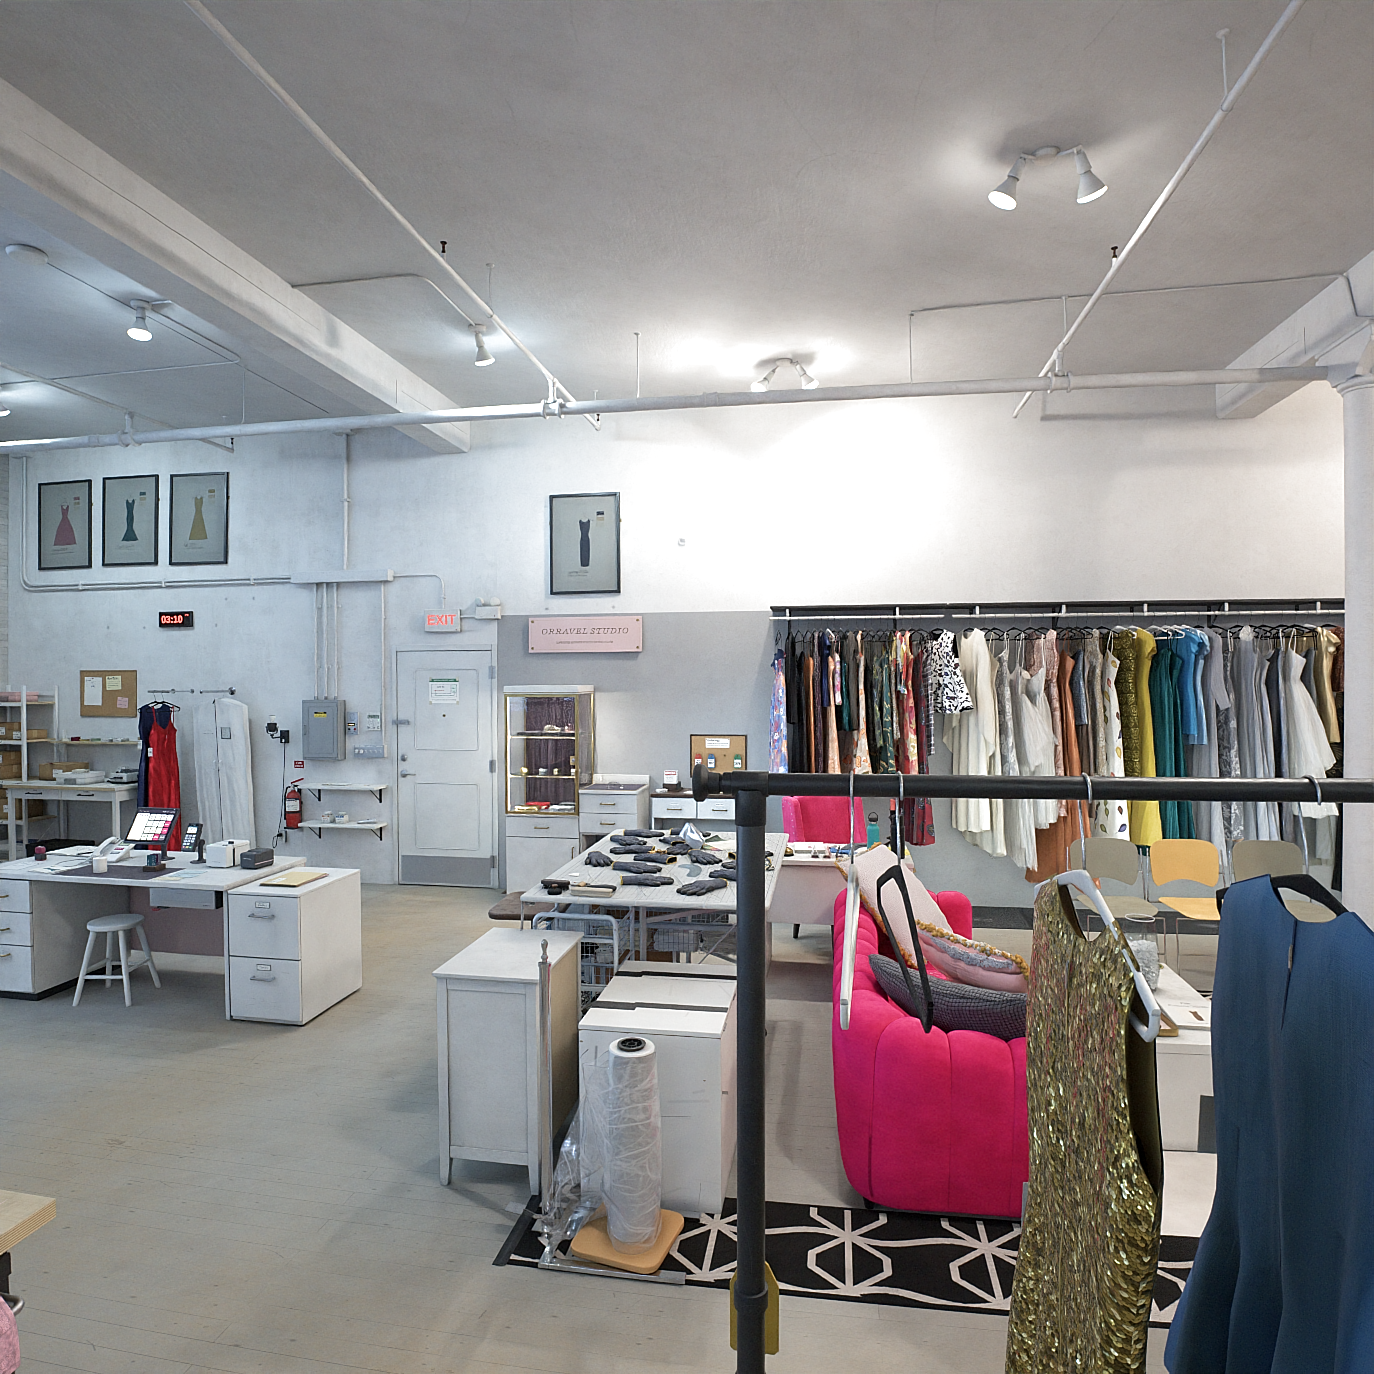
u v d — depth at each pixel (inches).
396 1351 90.63
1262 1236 35.82
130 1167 124.96
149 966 199.06
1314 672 242.11
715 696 286.00
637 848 175.58
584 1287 101.09
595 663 292.65
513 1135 120.61
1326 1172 31.09
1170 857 214.91
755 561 283.60
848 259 188.74
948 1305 97.19
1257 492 258.30
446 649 300.95
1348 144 143.43
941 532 273.85
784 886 205.77
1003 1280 101.18
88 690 325.29
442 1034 122.02
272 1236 109.83
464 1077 121.76
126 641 322.90
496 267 191.71
